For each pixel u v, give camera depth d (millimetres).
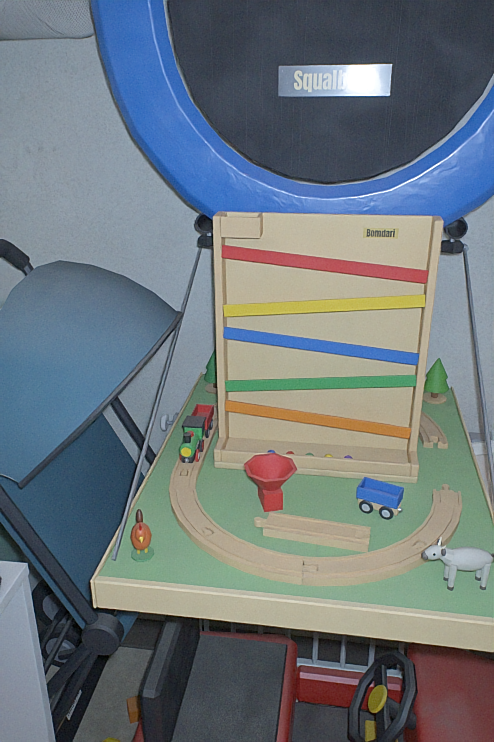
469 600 801
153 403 1467
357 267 948
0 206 1332
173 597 820
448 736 1190
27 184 1305
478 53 912
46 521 1082
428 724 1204
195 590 812
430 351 1322
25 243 1357
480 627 767
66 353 914
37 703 982
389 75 938
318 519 927
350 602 792
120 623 1058
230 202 1018
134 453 1529
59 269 1043
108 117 1230
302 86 960
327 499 991
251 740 1198
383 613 780
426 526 917
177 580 834
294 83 960
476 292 1260
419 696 1260
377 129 968
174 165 1009
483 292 1258
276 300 1018
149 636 1757
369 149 980
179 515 937
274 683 1307
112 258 1342
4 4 1011
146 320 1018
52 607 1681
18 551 1687
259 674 1327
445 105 943
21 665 954
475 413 1362
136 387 1457
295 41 939
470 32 904
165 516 955
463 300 1270
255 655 1369
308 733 1403
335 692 1456
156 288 1354
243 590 811
